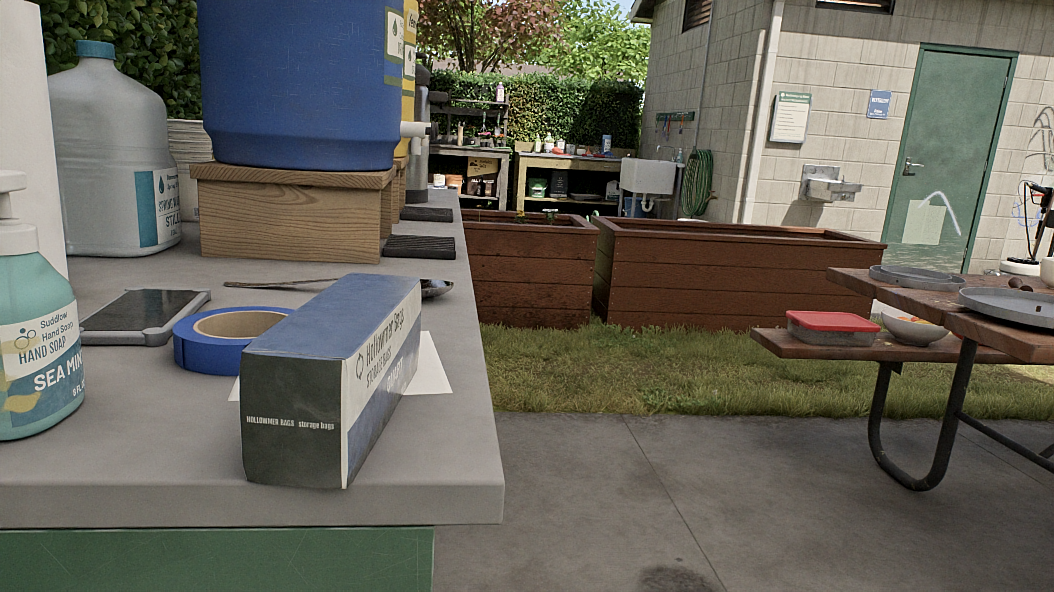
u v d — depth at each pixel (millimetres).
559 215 4145
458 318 712
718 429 2633
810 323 2267
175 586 383
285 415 358
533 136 8705
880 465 2393
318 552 388
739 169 5814
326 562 390
